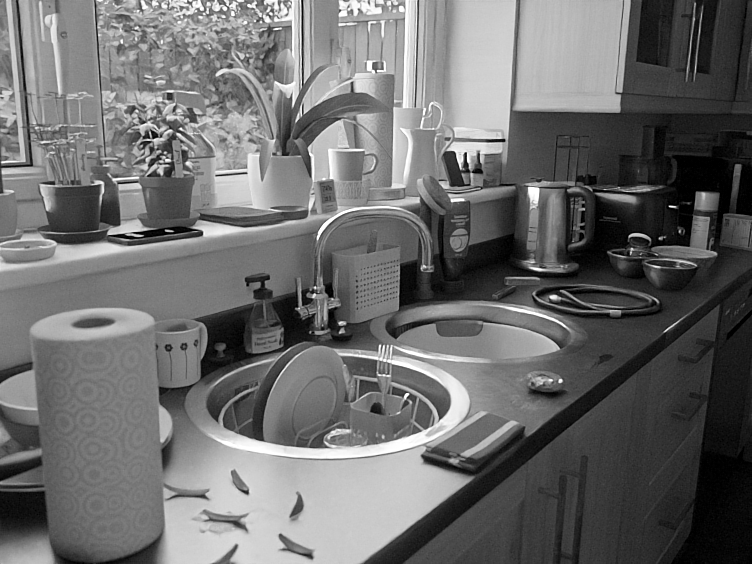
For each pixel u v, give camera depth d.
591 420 1.299
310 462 0.952
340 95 1.654
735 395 2.403
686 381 1.839
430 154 1.887
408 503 0.857
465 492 0.899
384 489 0.888
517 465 1.015
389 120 1.807
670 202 2.336
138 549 0.753
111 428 0.710
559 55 2.048
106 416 0.705
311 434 1.217
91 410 0.699
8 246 1.092
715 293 1.881
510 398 1.174
